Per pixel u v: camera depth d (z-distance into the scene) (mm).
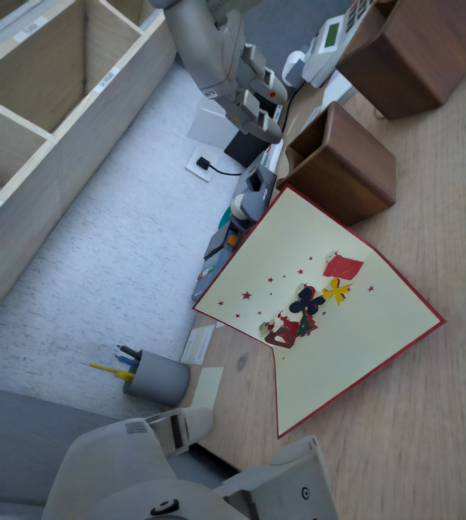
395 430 183
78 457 90
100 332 568
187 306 677
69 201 581
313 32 721
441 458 157
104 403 536
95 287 587
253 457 284
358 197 280
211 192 813
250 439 300
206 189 807
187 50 234
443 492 151
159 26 559
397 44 251
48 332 524
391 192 276
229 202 836
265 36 756
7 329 496
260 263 282
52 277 553
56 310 540
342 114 272
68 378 519
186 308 675
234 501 91
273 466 107
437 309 195
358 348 221
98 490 75
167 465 90
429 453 163
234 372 393
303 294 291
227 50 248
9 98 442
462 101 263
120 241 641
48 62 489
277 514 90
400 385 193
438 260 211
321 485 103
